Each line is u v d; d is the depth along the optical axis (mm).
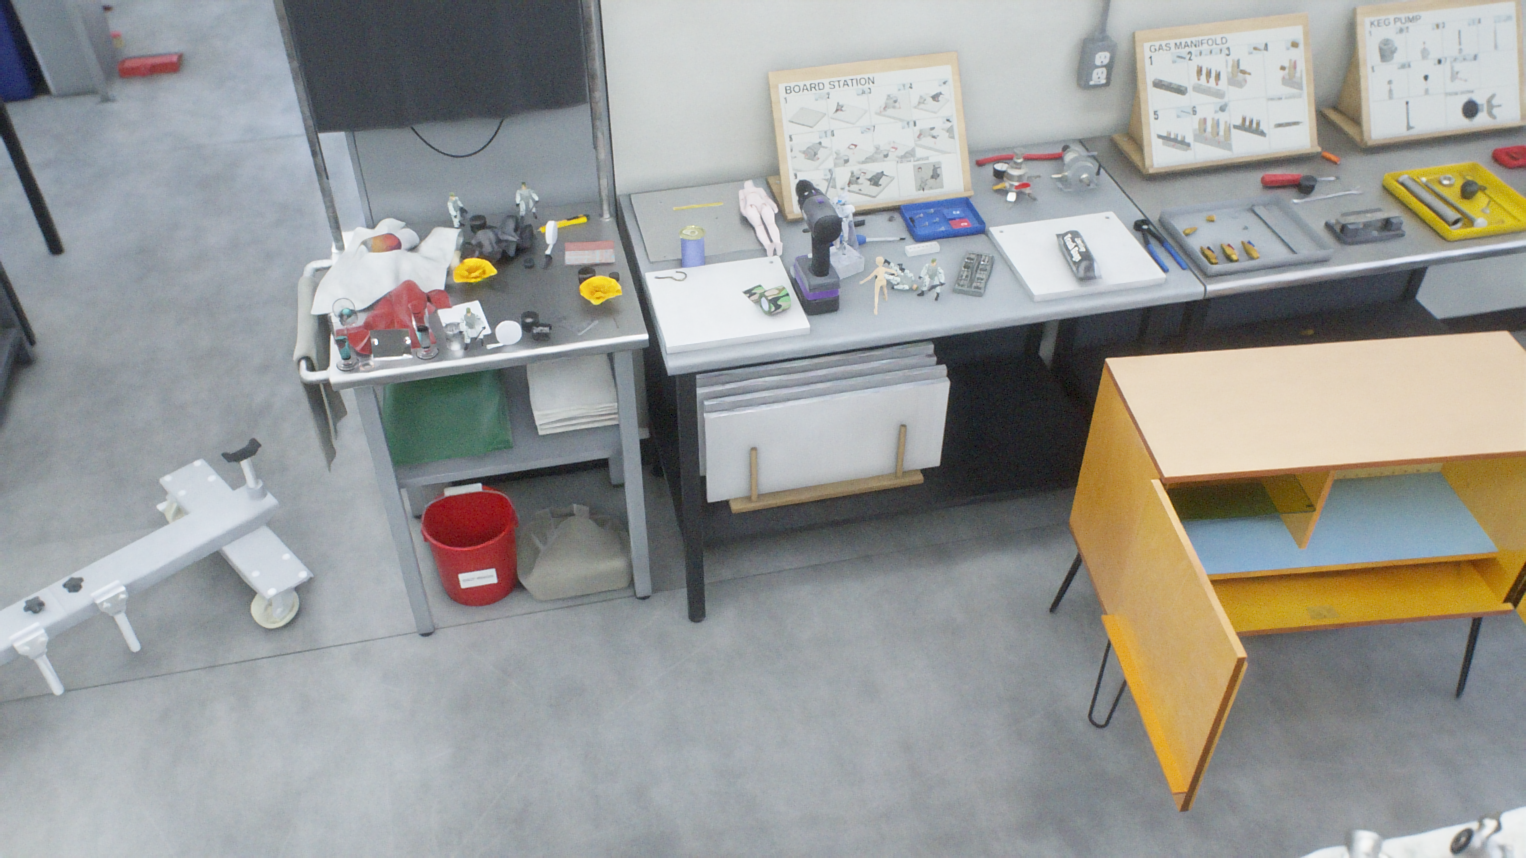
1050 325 3788
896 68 3088
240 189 5023
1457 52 3319
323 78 2754
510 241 2998
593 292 2834
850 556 3521
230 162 5182
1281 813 2911
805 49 3063
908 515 3635
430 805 2960
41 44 5468
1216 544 2963
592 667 3250
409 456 3070
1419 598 2958
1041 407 3587
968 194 3141
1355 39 3367
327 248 4702
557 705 3164
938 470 3402
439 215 3155
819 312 2813
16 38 5495
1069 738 3070
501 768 3032
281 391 4090
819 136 3077
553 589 3395
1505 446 2601
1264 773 2990
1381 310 3899
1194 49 3203
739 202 3151
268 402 4050
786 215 3081
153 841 2902
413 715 3149
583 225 3105
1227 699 2318
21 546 3597
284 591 3265
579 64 2859
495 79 2819
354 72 2758
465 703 3173
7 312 4093
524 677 3230
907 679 3207
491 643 3313
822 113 3071
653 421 3567
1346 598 2962
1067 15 3148
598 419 3154
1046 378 3681
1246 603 2955
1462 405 2697
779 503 3305
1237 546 2957
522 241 3043
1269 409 2697
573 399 3143
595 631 3337
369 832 2911
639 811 2940
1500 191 3143
